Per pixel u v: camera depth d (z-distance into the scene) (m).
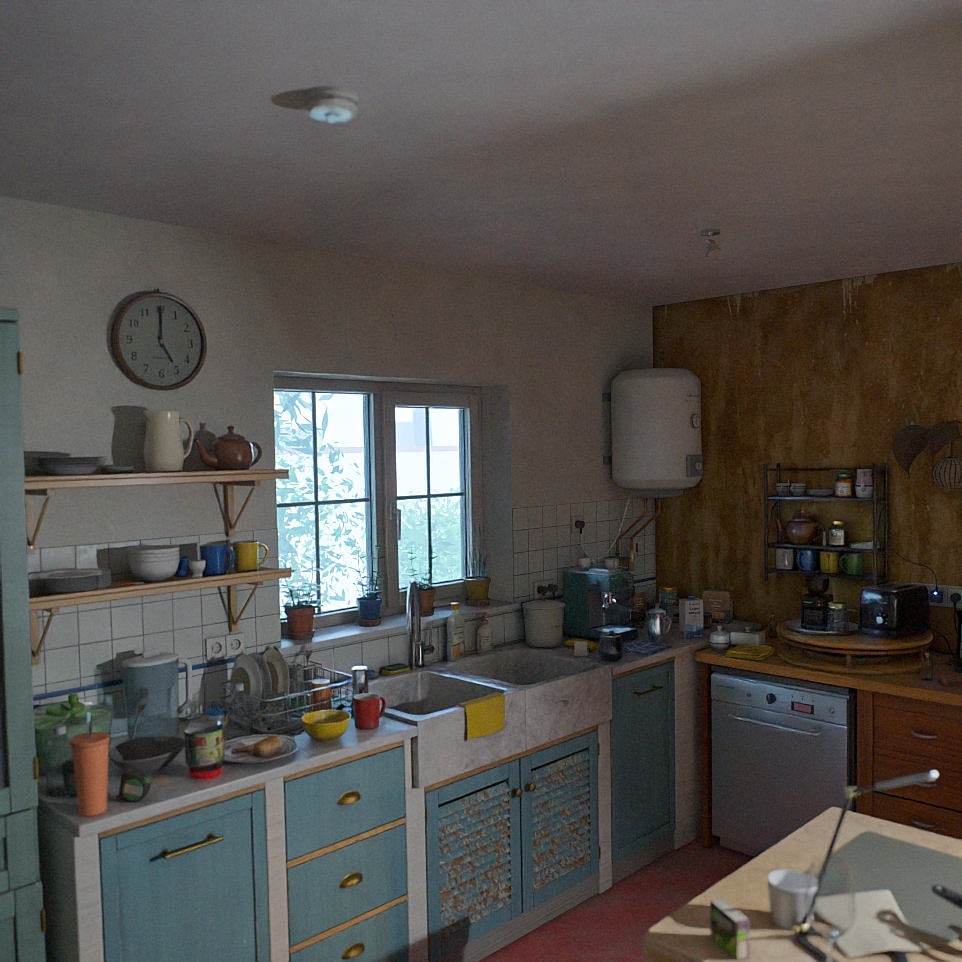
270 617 3.176
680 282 4.102
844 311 4.064
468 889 3.079
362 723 2.820
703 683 3.952
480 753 3.053
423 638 3.676
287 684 2.945
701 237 3.222
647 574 4.781
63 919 2.208
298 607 3.347
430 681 3.497
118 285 2.783
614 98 1.922
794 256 3.570
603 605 3.993
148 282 2.851
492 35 1.618
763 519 4.384
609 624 4.199
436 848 2.959
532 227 3.038
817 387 4.167
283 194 2.594
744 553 4.462
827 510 4.156
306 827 2.601
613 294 4.396
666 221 2.985
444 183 2.518
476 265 3.649
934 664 3.613
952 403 3.758
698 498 4.633
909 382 3.877
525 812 3.263
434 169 2.390
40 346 2.624
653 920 3.374
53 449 2.654
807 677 3.564
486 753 3.073
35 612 2.605
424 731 2.874
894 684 3.328
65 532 2.682
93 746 2.154
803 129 2.127
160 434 2.717
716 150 2.272
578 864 3.484
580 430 4.377
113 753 2.451
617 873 3.681
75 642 2.703
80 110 1.926
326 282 3.327
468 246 3.305
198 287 2.971
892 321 3.917
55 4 1.468
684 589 4.713
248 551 2.937
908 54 1.718
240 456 2.877
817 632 3.646
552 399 4.228
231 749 2.622
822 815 2.249
